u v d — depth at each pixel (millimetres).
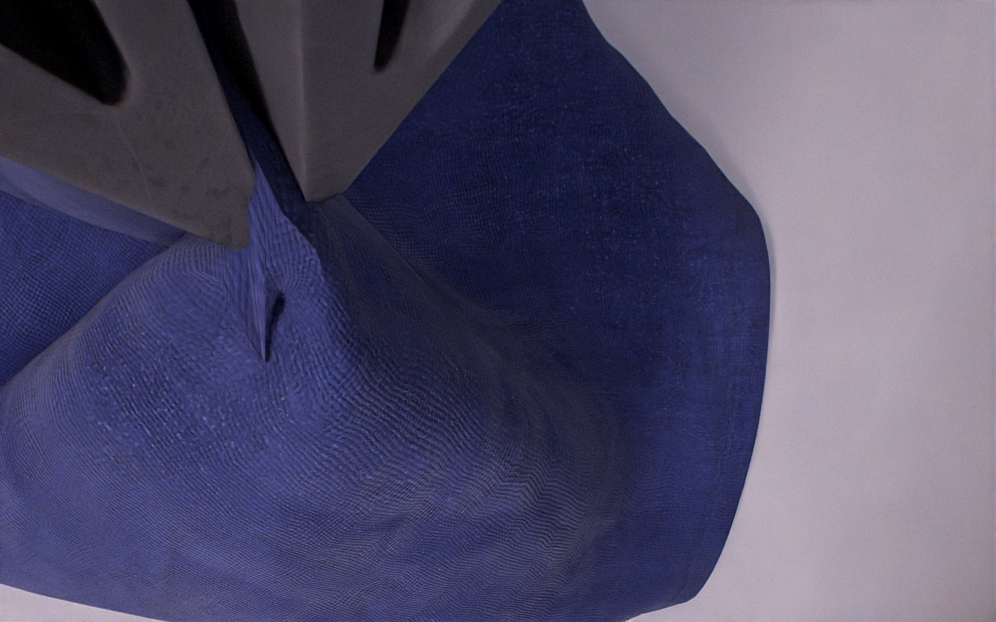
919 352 160
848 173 146
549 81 126
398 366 73
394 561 111
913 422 166
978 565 181
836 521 173
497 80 127
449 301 130
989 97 144
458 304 131
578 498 130
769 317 153
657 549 165
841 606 181
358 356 68
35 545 108
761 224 146
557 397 130
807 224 148
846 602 181
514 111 129
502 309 140
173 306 69
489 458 99
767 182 145
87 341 77
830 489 170
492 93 128
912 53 139
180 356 73
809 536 173
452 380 83
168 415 78
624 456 153
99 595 122
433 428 85
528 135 131
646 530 163
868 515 173
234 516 91
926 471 170
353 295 65
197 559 103
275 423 76
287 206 57
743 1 134
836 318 156
